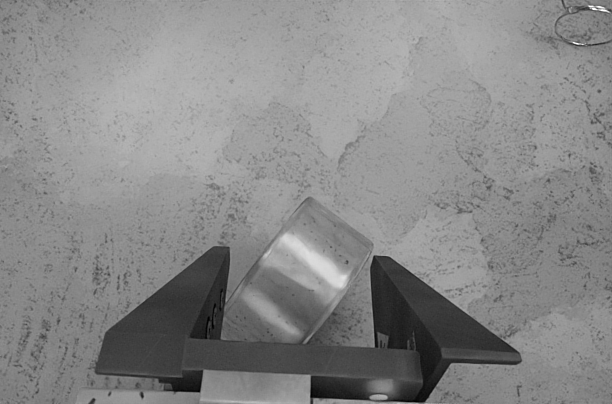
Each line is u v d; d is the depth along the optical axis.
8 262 0.282
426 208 0.285
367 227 0.285
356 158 0.284
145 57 0.281
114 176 0.282
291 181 0.284
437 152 0.285
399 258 0.285
